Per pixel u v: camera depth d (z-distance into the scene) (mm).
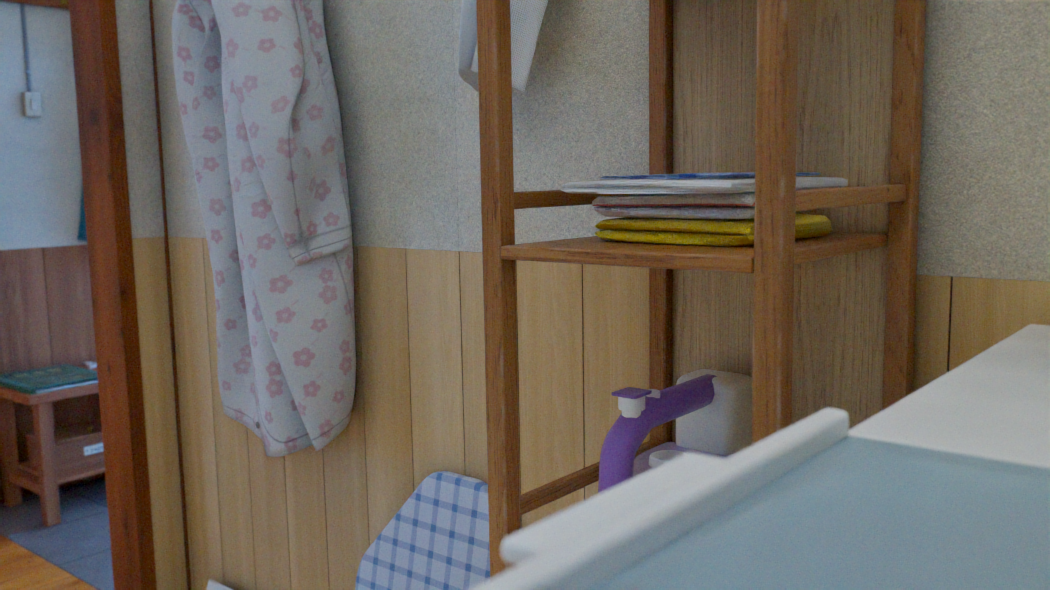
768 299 643
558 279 1148
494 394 818
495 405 819
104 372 1732
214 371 1674
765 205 637
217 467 1703
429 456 1333
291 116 1235
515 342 820
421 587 1298
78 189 3070
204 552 1766
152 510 1743
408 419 1354
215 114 1388
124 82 1648
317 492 1515
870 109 863
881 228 868
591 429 1140
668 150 995
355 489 1450
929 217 861
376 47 1312
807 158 907
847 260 892
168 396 1753
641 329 1078
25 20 2904
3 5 2858
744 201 721
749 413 937
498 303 804
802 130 907
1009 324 827
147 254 1702
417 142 1280
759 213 640
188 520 1791
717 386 917
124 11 1640
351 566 1478
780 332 640
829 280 906
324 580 1529
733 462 370
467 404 1273
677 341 1023
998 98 813
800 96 904
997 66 811
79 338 3105
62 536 2663
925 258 867
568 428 1163
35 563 2477
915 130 829
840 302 901
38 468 2735
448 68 1228
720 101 959
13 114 2901
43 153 2977
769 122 628
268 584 1637
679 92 988
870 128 865
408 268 1319
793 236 644
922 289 872
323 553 1522
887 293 857
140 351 1704
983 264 836
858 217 881
